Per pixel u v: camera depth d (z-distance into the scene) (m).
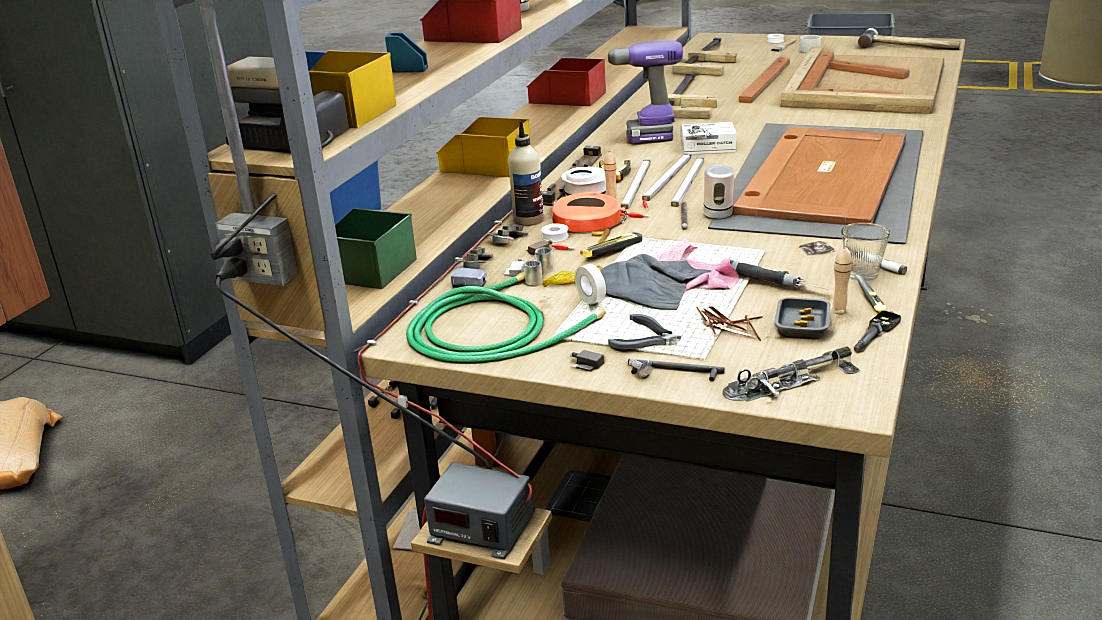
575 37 7.635
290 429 3.285
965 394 3.225
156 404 3.468
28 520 2.956
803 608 2.056
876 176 2.397
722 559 2.194
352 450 1.976
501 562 1.748
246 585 2.662
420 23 8.375
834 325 1.850
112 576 2.724
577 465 2.686
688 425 1.674
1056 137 5.174
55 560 2.795
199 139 1.769
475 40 2.420
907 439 3.038
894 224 2.203
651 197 2.424
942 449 2.985
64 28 3.174
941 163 2.513
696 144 2.662
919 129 2.735
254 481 3.054
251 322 1.954
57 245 3.619
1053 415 3.098
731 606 2.073
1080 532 2.644
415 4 9.059
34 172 3.498
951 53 3.359
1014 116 5.491
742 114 2.938
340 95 1.848
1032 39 6.812
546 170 2.674
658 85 2.719
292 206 1.759
